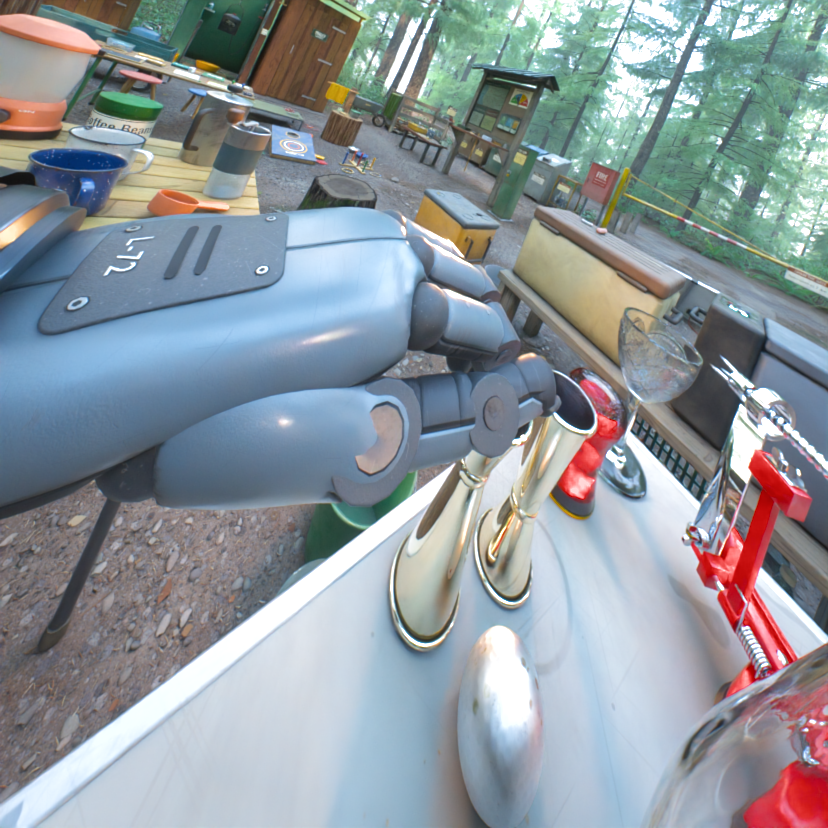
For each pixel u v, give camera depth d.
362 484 0.067
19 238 0.059
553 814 0.133
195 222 0.086
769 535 0.196
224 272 0.074
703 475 0.857
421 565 0.168
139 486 0.057
